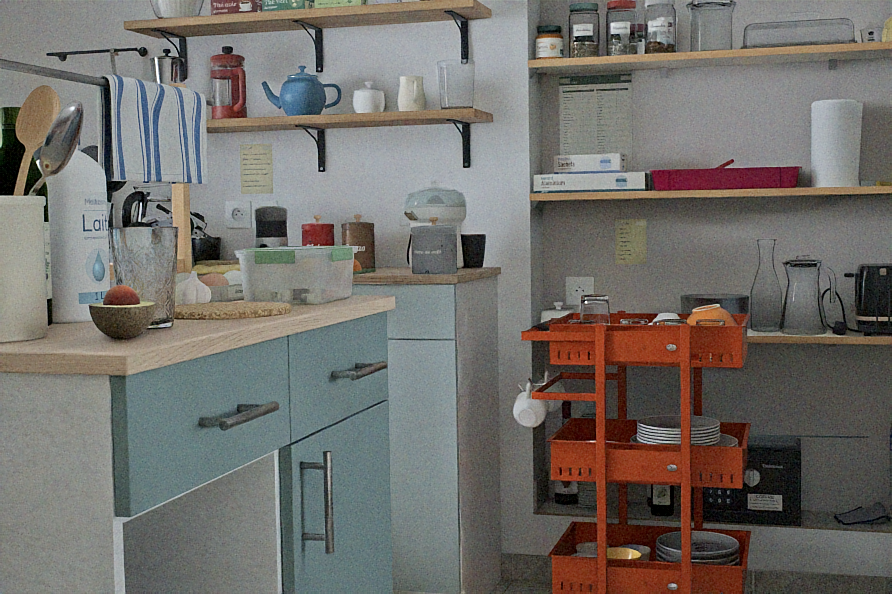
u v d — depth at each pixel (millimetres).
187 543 1626
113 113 1689
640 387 3539
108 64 3744
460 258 3253
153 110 1819
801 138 3371
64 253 1524
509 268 3438
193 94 1917
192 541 1623
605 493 2911
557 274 3584
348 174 3552
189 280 1804
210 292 1812
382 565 1937
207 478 1359
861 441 3379
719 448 2863
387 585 1961
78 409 1209
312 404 1655
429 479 3067
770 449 3265
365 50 3513
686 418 2845
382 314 1935
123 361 1178
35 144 1405
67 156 1311
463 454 3097
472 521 3184
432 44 3457
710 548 3074
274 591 1595
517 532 3482
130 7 3710
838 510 3409
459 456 3062
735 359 2839
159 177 1835
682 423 2848
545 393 2942
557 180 3387
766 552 3294
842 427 3391
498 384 3462
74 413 1210
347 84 3535
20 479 1233
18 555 1239
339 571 1754
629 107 3493
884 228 3326
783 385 3427
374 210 3537
